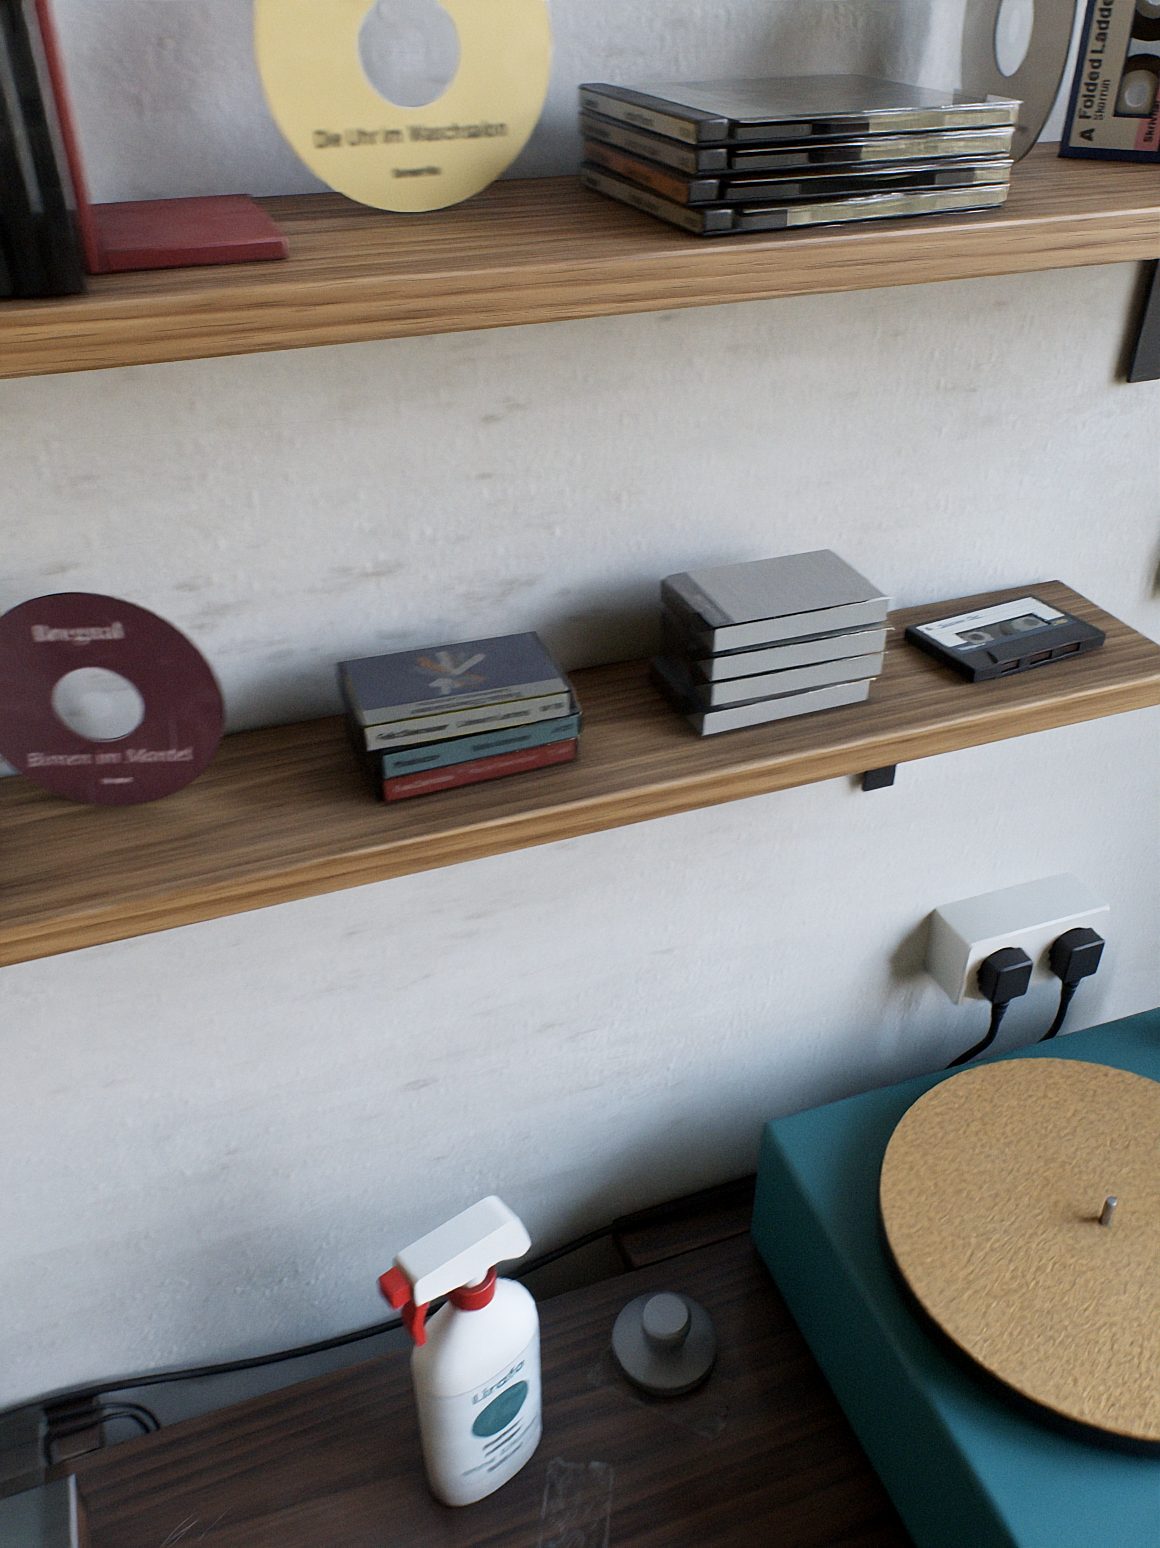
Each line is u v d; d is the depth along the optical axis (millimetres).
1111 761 988
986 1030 1121
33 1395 938
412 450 661
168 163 555
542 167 610
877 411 747
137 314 426
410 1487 886
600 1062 964
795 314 696
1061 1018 1040
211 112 550
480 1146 966
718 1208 1074
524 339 651
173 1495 882
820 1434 915
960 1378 793
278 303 439
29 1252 862
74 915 580
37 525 615
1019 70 577
